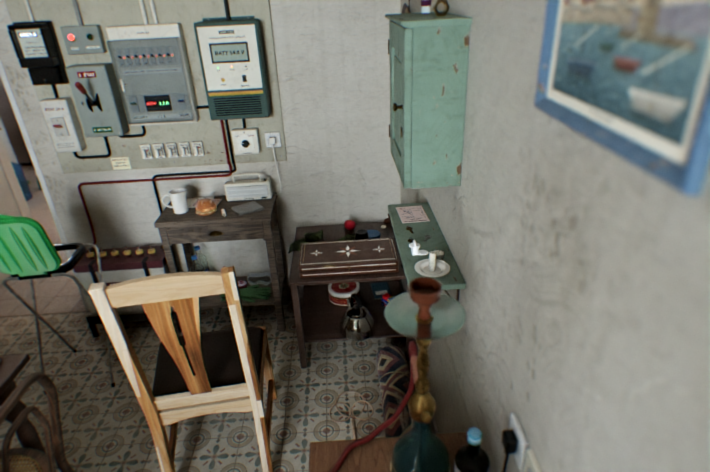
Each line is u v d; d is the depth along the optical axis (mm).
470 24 1218
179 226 2582
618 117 601
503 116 1030
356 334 2562
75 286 3512
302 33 2488
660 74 518
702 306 484
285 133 2725
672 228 521
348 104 2666
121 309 2908
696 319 493
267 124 2679
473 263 1344
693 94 472
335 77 2596
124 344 1605
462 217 1437
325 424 2296
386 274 2409
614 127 611
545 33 767
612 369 659
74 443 2264
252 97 2505
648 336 575
